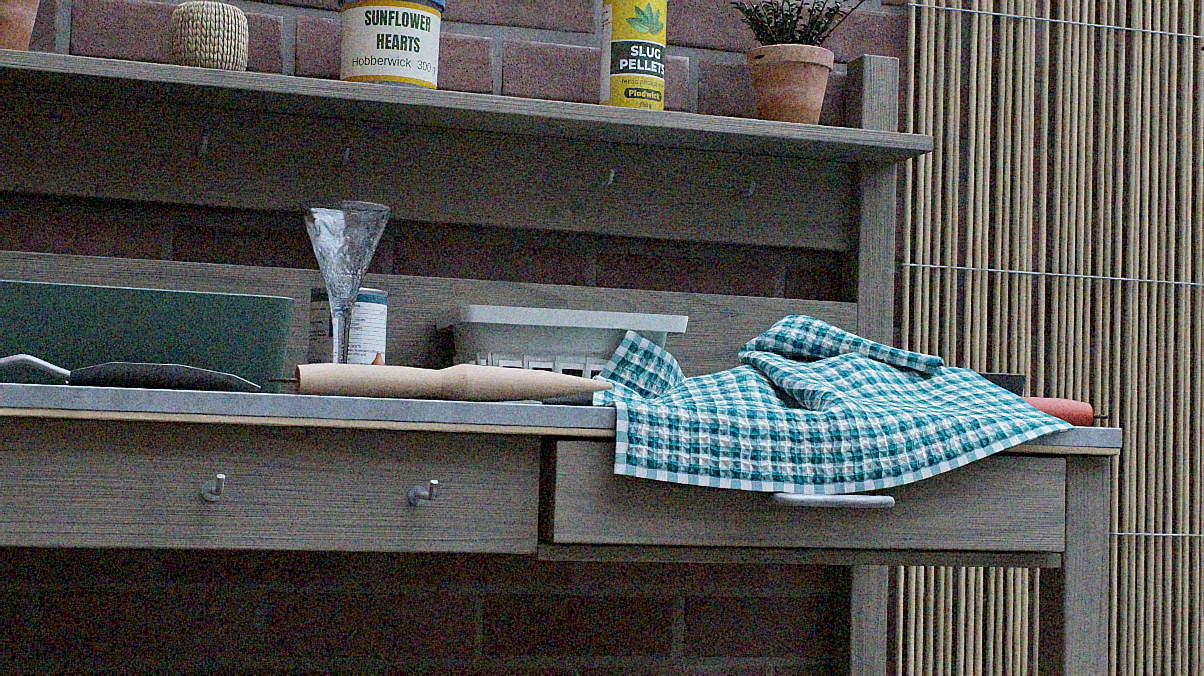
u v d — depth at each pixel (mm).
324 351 1744
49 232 1858
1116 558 2190
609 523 1501
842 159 2078
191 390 1402
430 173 1945
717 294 2017
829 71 2024
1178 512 2220
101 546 1395
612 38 1945
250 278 1862
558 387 1536
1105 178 2216
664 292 1997
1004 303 2161
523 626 1984
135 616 1862
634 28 1937
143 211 1888
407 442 1470
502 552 1490
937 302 2134
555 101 1881
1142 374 2213
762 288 2091
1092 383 2214
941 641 2115
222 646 1887
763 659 2070
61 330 1494
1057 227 2189
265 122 1895
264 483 1434
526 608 1986
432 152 1947
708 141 1988
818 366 1673
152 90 1803
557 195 1986
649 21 1942
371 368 1482
